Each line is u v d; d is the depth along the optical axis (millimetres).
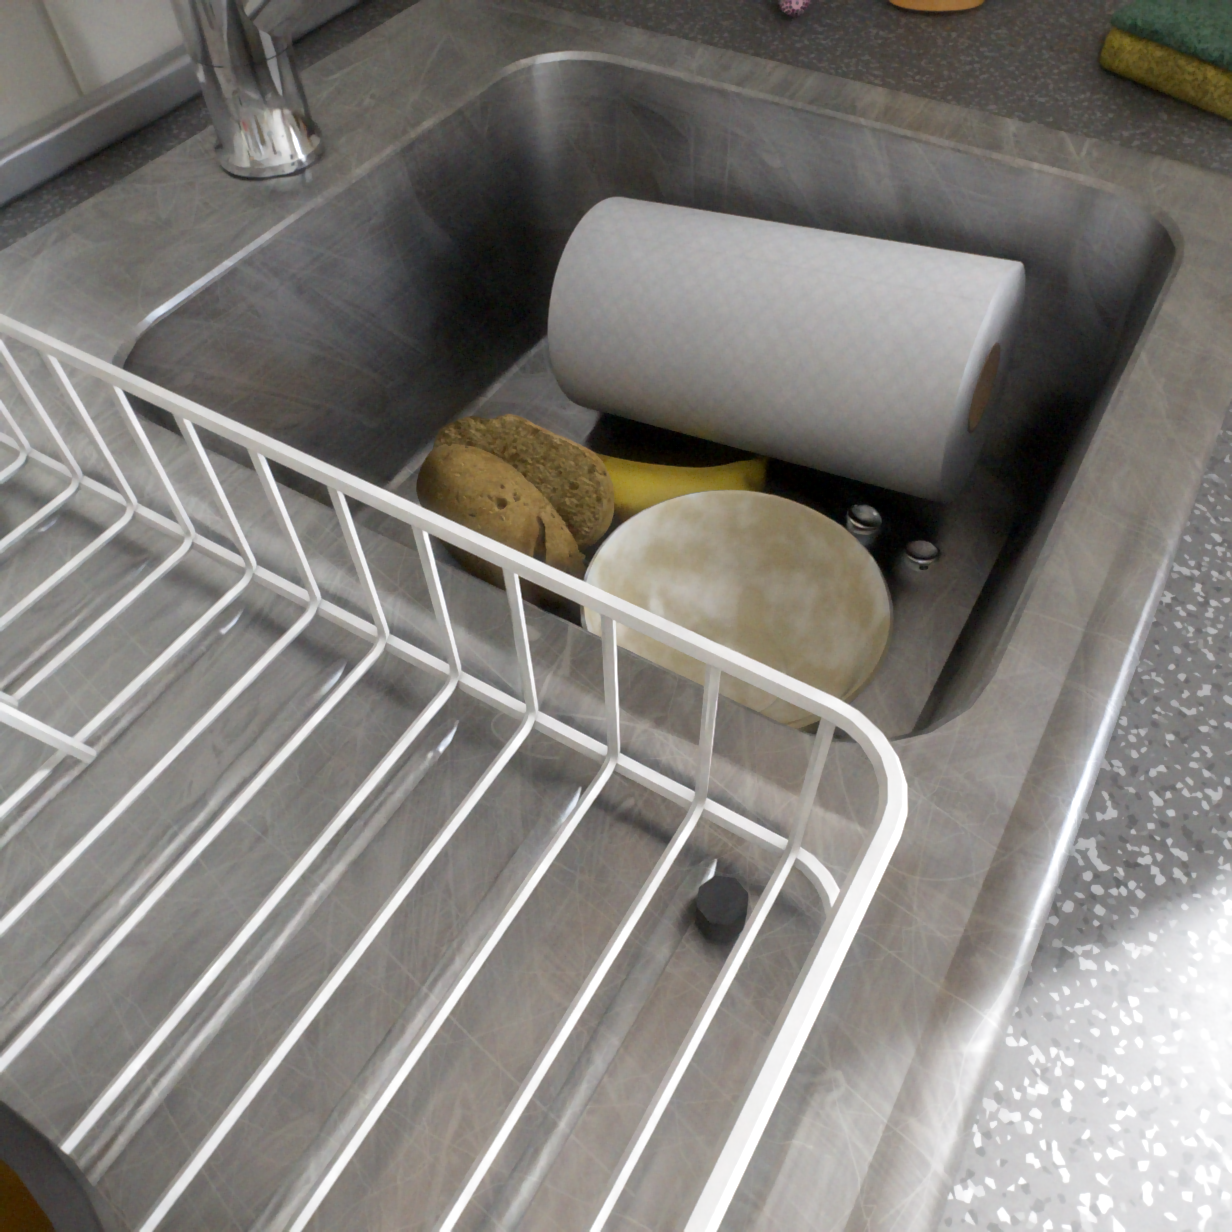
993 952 256
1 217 482
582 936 269
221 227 469
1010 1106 238
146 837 288
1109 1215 224
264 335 484
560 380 588
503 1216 227
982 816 281
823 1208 224
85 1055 252
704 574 534
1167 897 269
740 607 532
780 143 552
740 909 258
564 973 263
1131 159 491
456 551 539
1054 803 281
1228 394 386
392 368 572
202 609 339
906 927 262
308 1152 236
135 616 337
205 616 315
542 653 318
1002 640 321
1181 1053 245
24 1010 258
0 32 468
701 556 532
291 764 302
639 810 291
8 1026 255
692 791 274
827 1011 251
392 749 285
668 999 258
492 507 525
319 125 527
